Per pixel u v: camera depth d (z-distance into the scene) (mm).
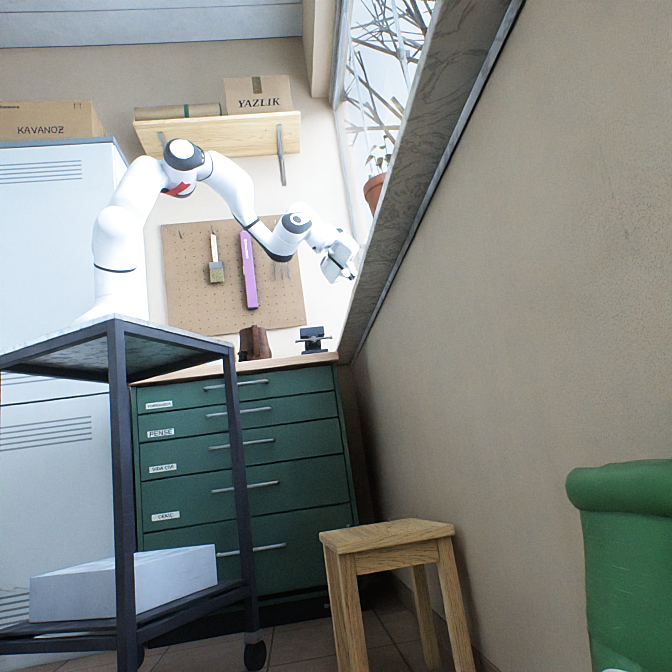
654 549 380
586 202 555
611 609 419
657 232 461
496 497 899
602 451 578
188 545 1850
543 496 728
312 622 1824
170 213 2685
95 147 2281
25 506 1920
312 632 1702
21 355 1367
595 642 433
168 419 1949
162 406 1958
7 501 1920
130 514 1162
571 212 583
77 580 1270
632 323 505
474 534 1036
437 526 1093
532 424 734
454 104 820
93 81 2834
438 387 1158
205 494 1895
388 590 2146
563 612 714
